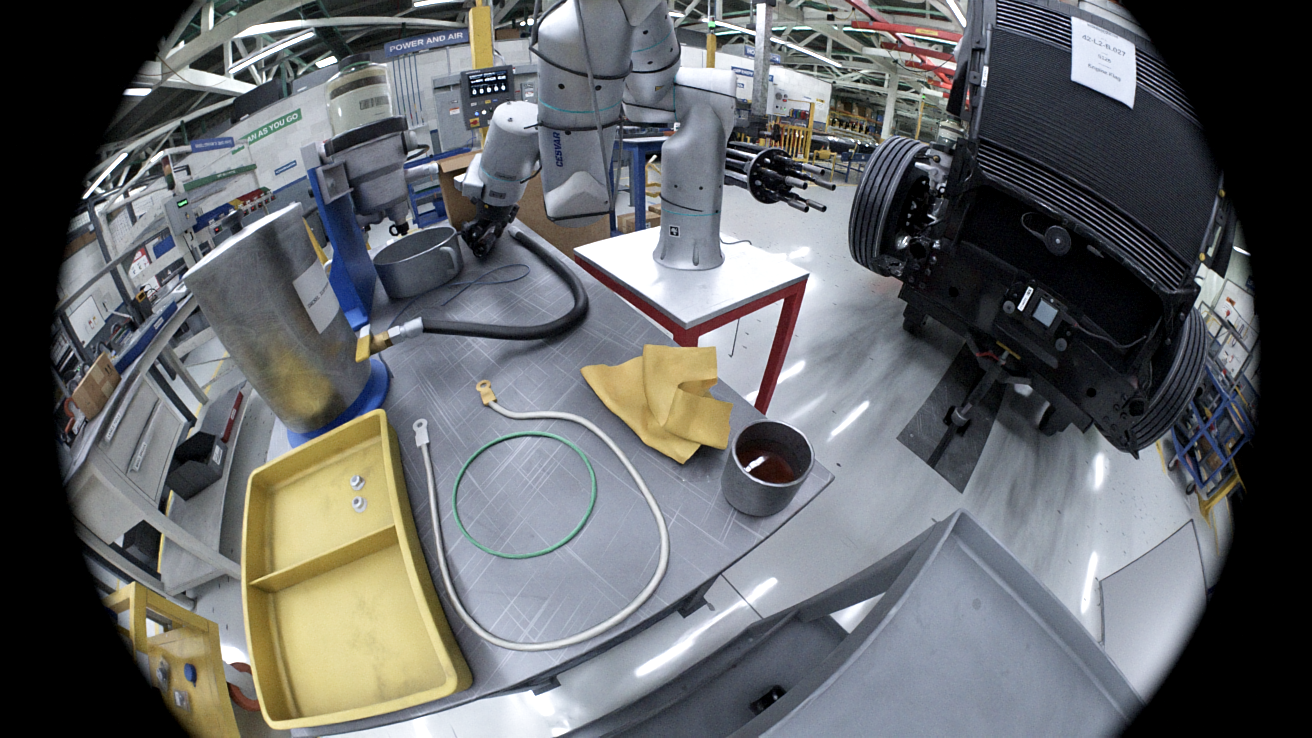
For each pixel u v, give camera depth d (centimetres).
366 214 47.8
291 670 11.4
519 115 42.1
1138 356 39.6
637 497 30.1
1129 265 34.4
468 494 29.4
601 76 28.0
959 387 149.4
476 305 54.3
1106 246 39.9
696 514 28.8
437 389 39.7
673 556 25.9
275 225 18.9
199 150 65.9
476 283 60.4
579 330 48.5
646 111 52.5
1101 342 51.2
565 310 52.4
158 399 41.6
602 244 82.5
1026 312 69.7
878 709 11.7
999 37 34.9
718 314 61.3
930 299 143.0
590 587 23.8
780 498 25.8
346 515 25.2
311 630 15.4
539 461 32.7
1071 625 9.1
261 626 12.4
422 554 23.6
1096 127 27.1
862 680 13.6
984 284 81.0
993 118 55.9
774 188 226.1
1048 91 34.1
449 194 77.5
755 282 68.3
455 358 44.1
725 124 52.6
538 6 20.1
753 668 36.9
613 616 21.6
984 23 35.8
